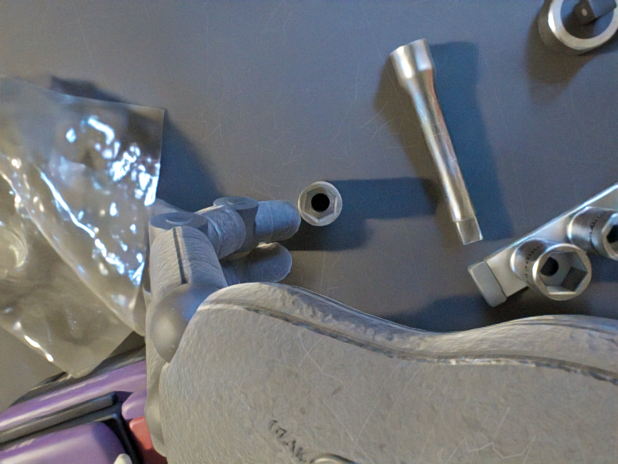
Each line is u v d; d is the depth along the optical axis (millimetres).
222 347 83
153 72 302
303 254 312
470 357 67
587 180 299
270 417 77
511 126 297
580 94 293
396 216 307
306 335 79
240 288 92
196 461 91
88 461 235
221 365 83
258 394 78
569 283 270
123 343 325
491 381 63
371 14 292
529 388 61
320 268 313
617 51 289
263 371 78
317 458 72
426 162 302
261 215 161
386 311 315
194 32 298
